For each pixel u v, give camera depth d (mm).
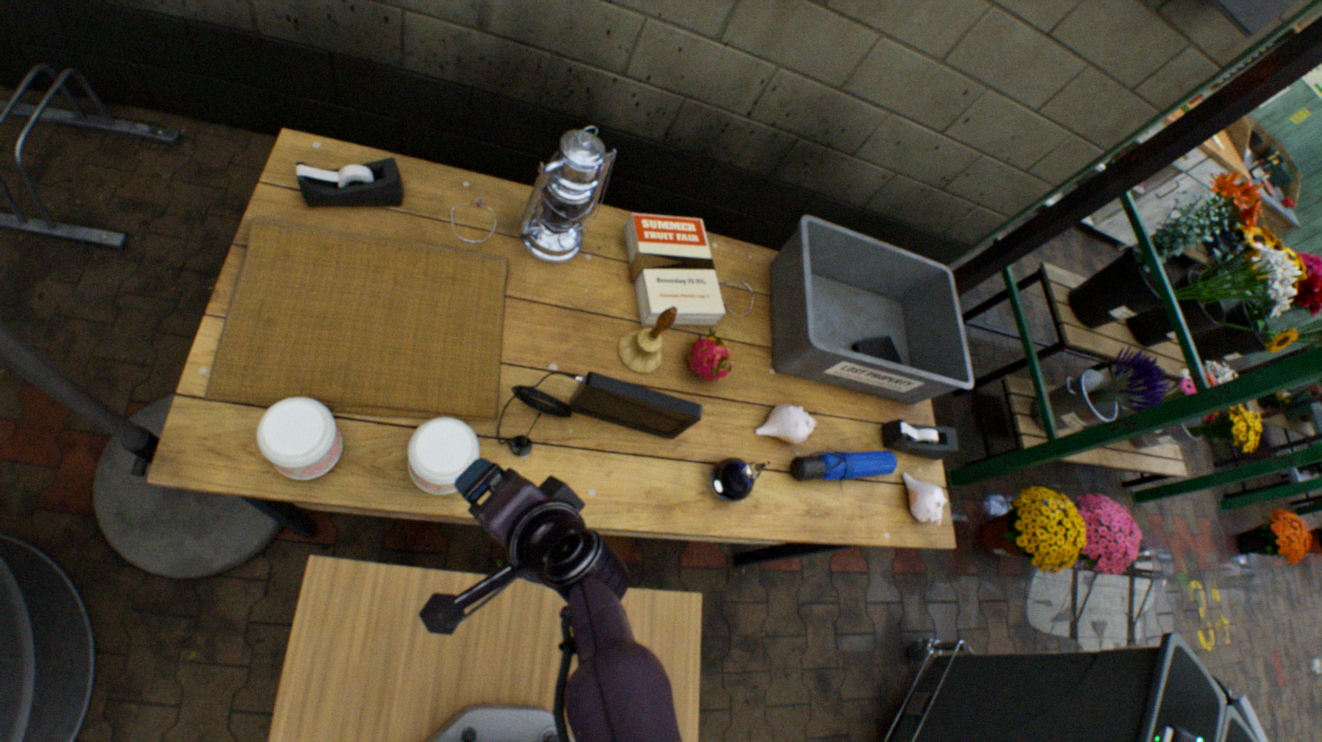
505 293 954
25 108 1421
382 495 764
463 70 1550
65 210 1404
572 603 371
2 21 1234
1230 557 2914
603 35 1456
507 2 1366
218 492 695
